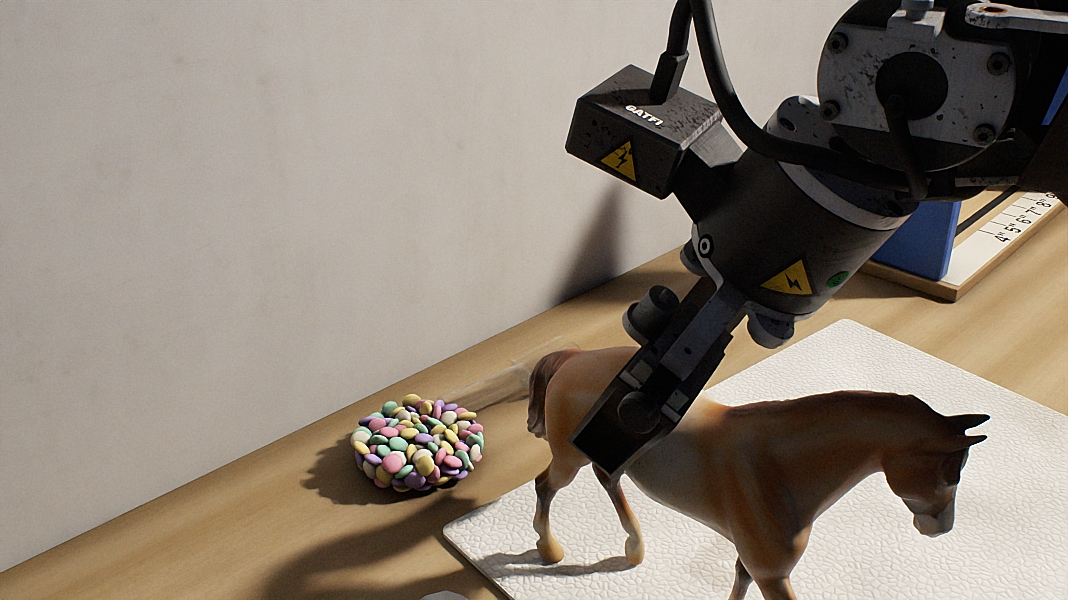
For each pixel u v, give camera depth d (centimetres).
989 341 67.7
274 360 56.7
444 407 58.2
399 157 58.3
